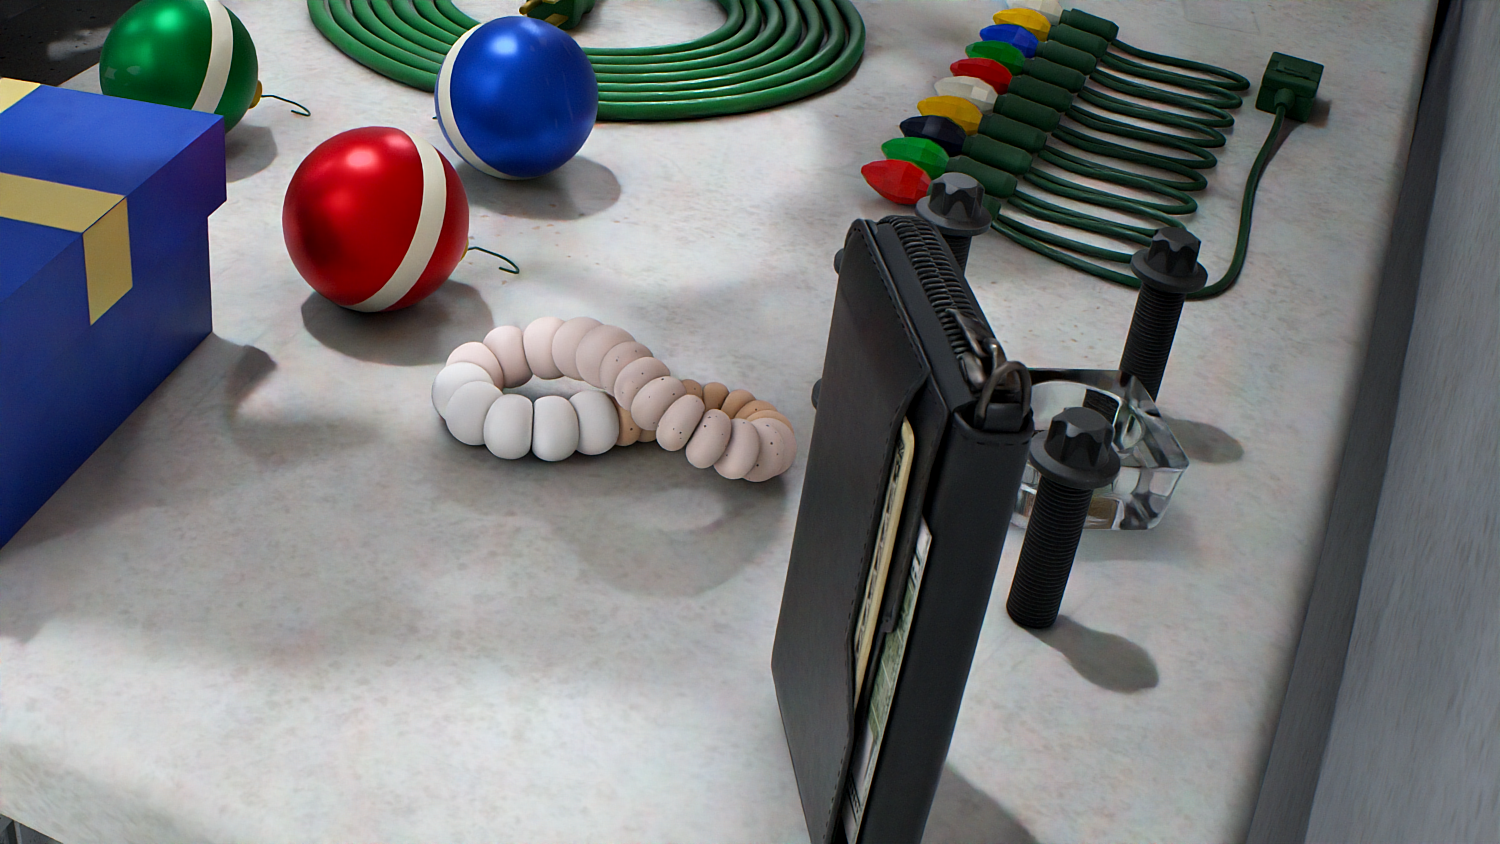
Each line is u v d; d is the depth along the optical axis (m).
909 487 0.385
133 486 0.596
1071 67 0.872
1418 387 0.680
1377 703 0.492
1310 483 0.612
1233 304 0.707
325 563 0.566
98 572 0.562
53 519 0.582
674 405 0.573
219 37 0.742
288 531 0.578
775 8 0.909
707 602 0.555
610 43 0.886
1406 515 0.578
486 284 0.698
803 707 0.467
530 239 0.727
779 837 0.481
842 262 0.429
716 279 0.706
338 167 0.636
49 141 0.602
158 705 0.517
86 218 0.559
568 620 0.548
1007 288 0.708
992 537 0.373
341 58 0.864
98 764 0.503
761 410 0.601
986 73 0.840
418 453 0.612
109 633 0.540
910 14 0.934
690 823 0.485
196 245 0.638
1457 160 0.826
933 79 0.867
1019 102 0.817
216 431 0.620
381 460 0.608
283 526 0.580
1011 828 0.484
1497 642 0.337
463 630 0.543
